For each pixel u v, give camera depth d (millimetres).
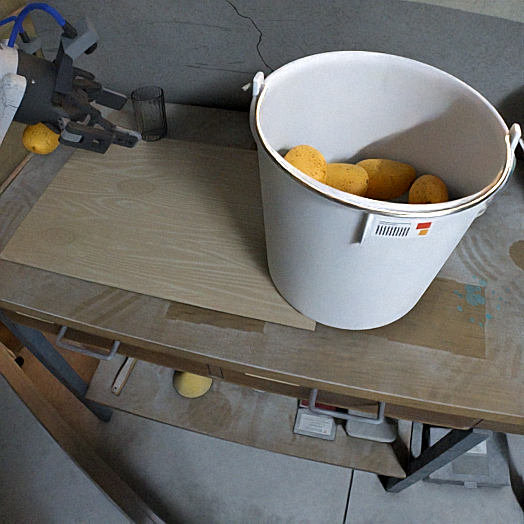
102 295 681
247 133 927
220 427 1148
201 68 936
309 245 510
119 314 660
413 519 1202
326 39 820
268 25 823
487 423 676
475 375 598
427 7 720
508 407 566
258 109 482
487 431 717
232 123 950
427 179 572
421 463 970
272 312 661
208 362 637
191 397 1196
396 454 1099
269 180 498
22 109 418
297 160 581
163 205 795
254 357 620
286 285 632
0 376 784
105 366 1250
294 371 607
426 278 556
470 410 570
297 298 630
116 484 1074
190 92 993
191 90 988
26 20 1874
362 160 724
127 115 976
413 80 595
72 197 811
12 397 759
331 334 642
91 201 803
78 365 1508
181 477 1285
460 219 448
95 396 1192
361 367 610
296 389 722
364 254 479
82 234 754
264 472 1299
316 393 694
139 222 770
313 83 603
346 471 1299
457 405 572
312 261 531
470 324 649
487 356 615
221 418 1164
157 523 1024
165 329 646
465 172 586
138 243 741
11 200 813
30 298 675
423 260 497
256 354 622
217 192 815
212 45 885
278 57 875
